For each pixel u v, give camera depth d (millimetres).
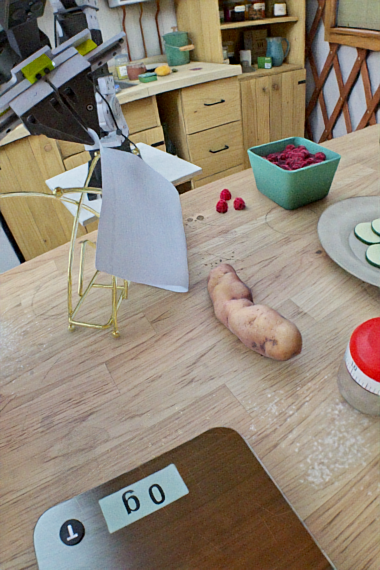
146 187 373
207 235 460
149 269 339
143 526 197
